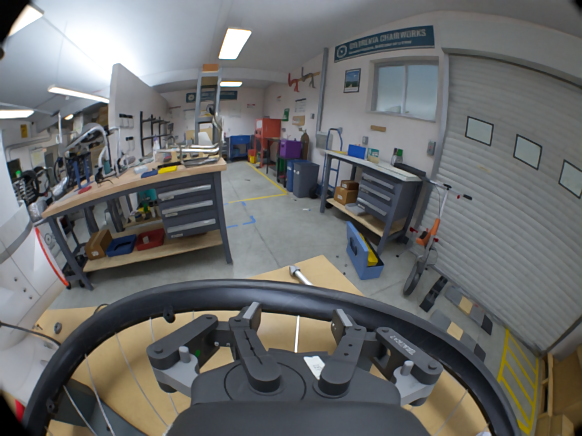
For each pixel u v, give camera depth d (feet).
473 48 1.489
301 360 0.210
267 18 4.243
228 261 4.789
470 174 3.659
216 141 5.157
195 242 4.406
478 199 3.531
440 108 3.960
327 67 7.979
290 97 12.258
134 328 0.524
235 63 8.721
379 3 2.569
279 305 0.613
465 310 3.271
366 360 0.616
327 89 8.604
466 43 1.571
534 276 1.551
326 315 0.593
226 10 3.030
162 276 3.862
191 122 14.180
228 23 4.076
